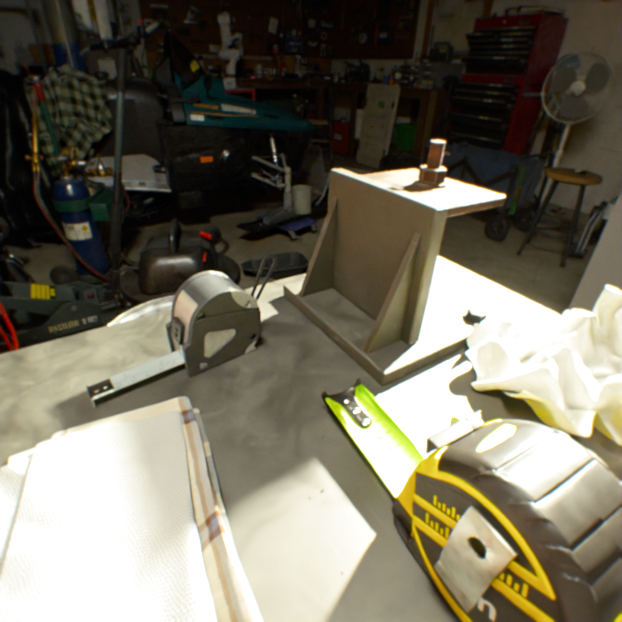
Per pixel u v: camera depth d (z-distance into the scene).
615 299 0.280
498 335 0.318
